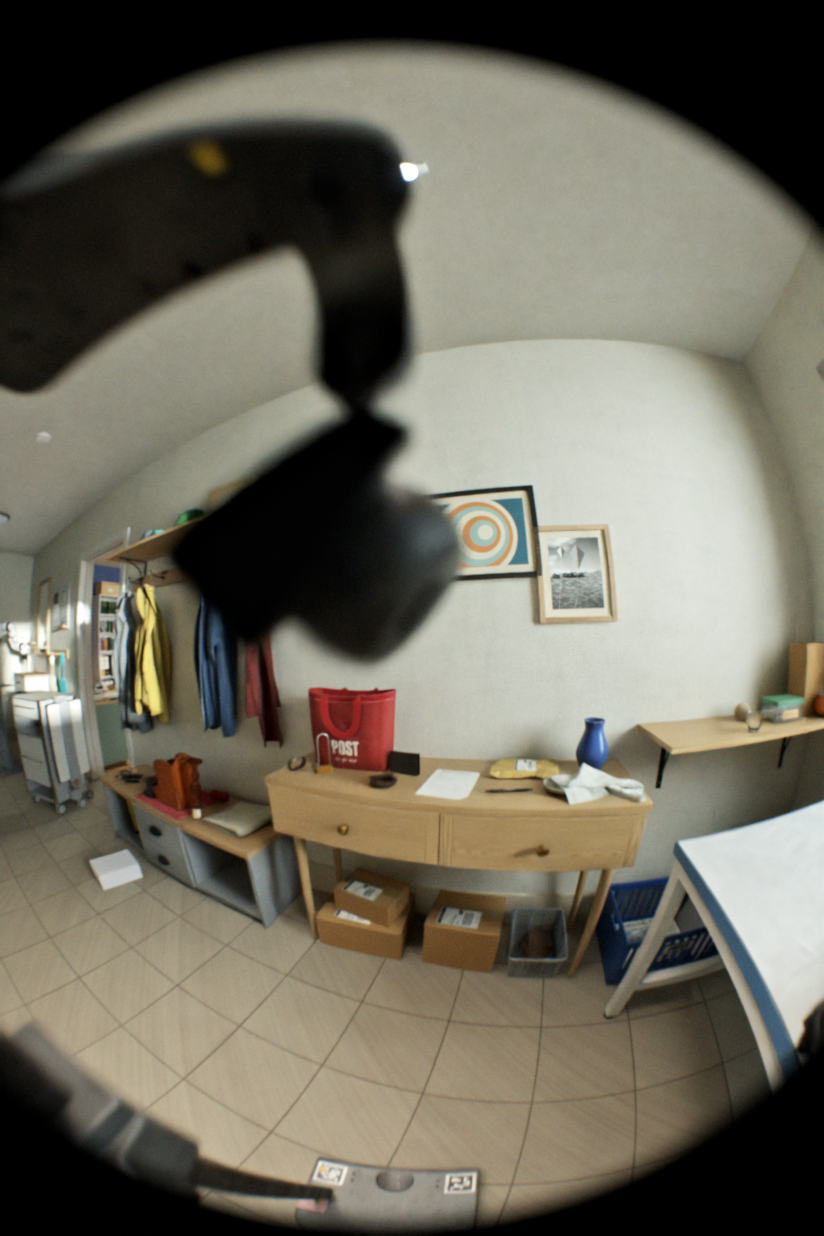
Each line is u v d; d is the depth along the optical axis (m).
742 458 0.775
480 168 0.292
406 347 0.059
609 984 0.609
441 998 0.738
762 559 0.778
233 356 1.136
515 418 1.122
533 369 1.082
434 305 0.940
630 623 1.001
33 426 1.039
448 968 0.885
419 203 0.460
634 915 0.903
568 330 0.961
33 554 3.029
